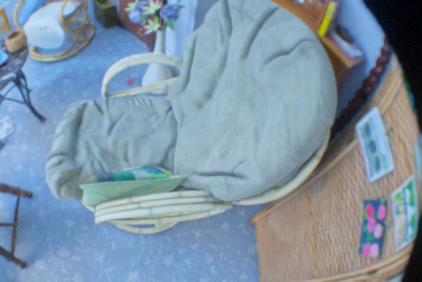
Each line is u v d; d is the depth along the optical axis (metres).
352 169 0.570
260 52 0.657
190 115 1.044
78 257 1.372
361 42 0.591
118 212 0.818
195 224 1.459
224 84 0.871
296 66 0.535
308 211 0.842
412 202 0.239
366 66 0.650
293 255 0.924
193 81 0.996
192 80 0.999
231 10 0.748
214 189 0.802
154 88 1.255
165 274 1.338
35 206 1.496
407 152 0.279
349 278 0.515
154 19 1.181
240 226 1.449
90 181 0.733
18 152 1.660
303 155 0.516
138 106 1.179
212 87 0.940
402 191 0.303
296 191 0.935
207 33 0.913
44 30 1.710
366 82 0.645
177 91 1.088
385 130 0.378
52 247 1.392
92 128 1.119
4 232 1.416
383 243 0.378
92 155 1.049
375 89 0.660
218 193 0.786
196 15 1.290
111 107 1.178
